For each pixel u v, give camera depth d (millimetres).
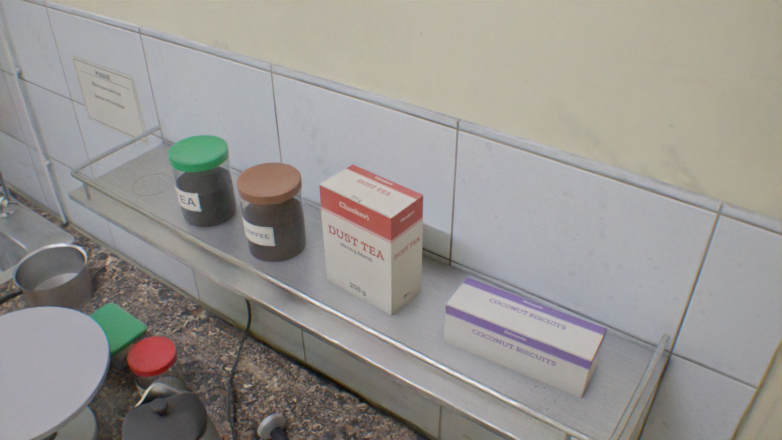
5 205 1616
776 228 606
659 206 671
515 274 836
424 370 746
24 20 1289
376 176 803
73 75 1271
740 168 608
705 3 557
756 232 620
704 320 702
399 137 840
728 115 592
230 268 896
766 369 692
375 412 1171
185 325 1352
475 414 695
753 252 631
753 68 558
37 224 1644
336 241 821
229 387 1189
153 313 1382
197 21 977
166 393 959
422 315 819
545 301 828
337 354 1183
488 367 748
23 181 1721
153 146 1214
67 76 1288
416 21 748
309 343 1222
